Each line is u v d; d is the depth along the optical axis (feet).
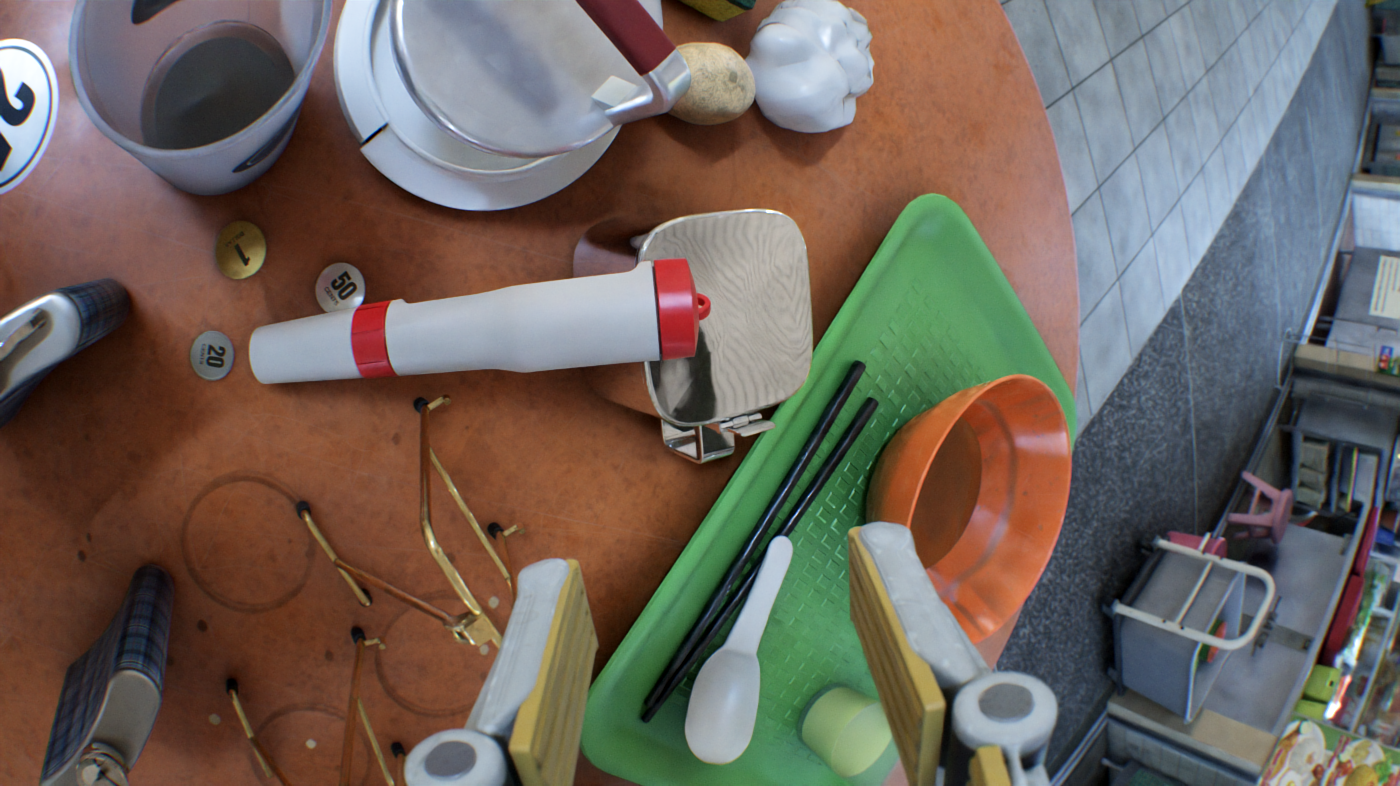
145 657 0.662
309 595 1.040
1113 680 8.776
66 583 0.802
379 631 1.112
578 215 1.197
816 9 1.275
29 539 0.761
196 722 0.940
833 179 1.468
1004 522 1.739
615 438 1.299
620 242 1.077
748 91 1.153
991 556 1.721
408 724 1.156
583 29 0.914
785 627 1.567
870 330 1.558
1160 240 7.401
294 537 1.018
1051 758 8.161
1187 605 6.932
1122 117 6.627
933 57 1.577
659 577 1.393
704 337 1.089
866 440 1.600
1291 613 9.251
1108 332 6.900
